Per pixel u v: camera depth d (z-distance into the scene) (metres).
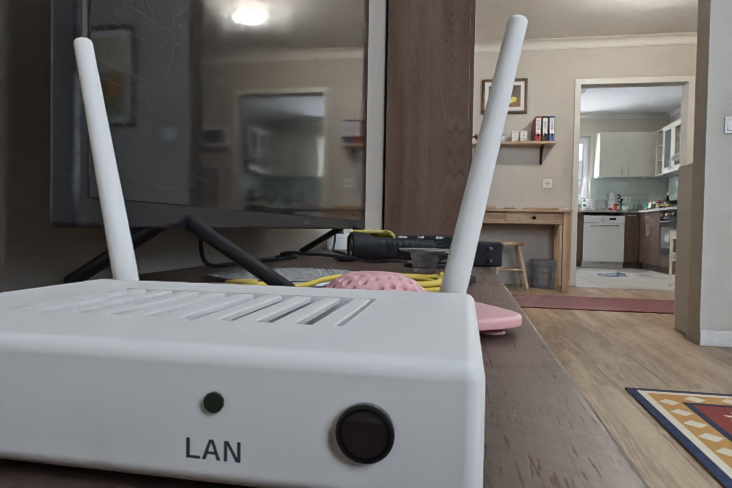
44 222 0.483
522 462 0.134
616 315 3.582
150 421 0.113
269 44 0.603
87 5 0.316
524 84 5.477
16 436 0.120
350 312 0.161
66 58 0.310
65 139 0.311
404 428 0.103
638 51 5.285
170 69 0.404
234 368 0.110
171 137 0.407
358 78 1.097
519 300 4.230
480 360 0.110
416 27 2.368
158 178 0.391
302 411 0.107
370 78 2.076
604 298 4.436
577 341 2.709
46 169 0.483
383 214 2.486
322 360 0.107
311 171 0.778
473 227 0.216
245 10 0.536
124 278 0.245
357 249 0.917
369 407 0.103
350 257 0.895
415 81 2.373
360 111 1.125
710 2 2.639
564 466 0.132
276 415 0.108
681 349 2.567
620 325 3.202
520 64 5.492
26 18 0.458
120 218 0.248
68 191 0.312
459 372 0.102
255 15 0.562
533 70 5.470
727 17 2.624
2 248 0.439
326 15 0.840
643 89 7.189
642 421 1.576
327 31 0.849
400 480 0.104
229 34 0.502
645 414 1.637
